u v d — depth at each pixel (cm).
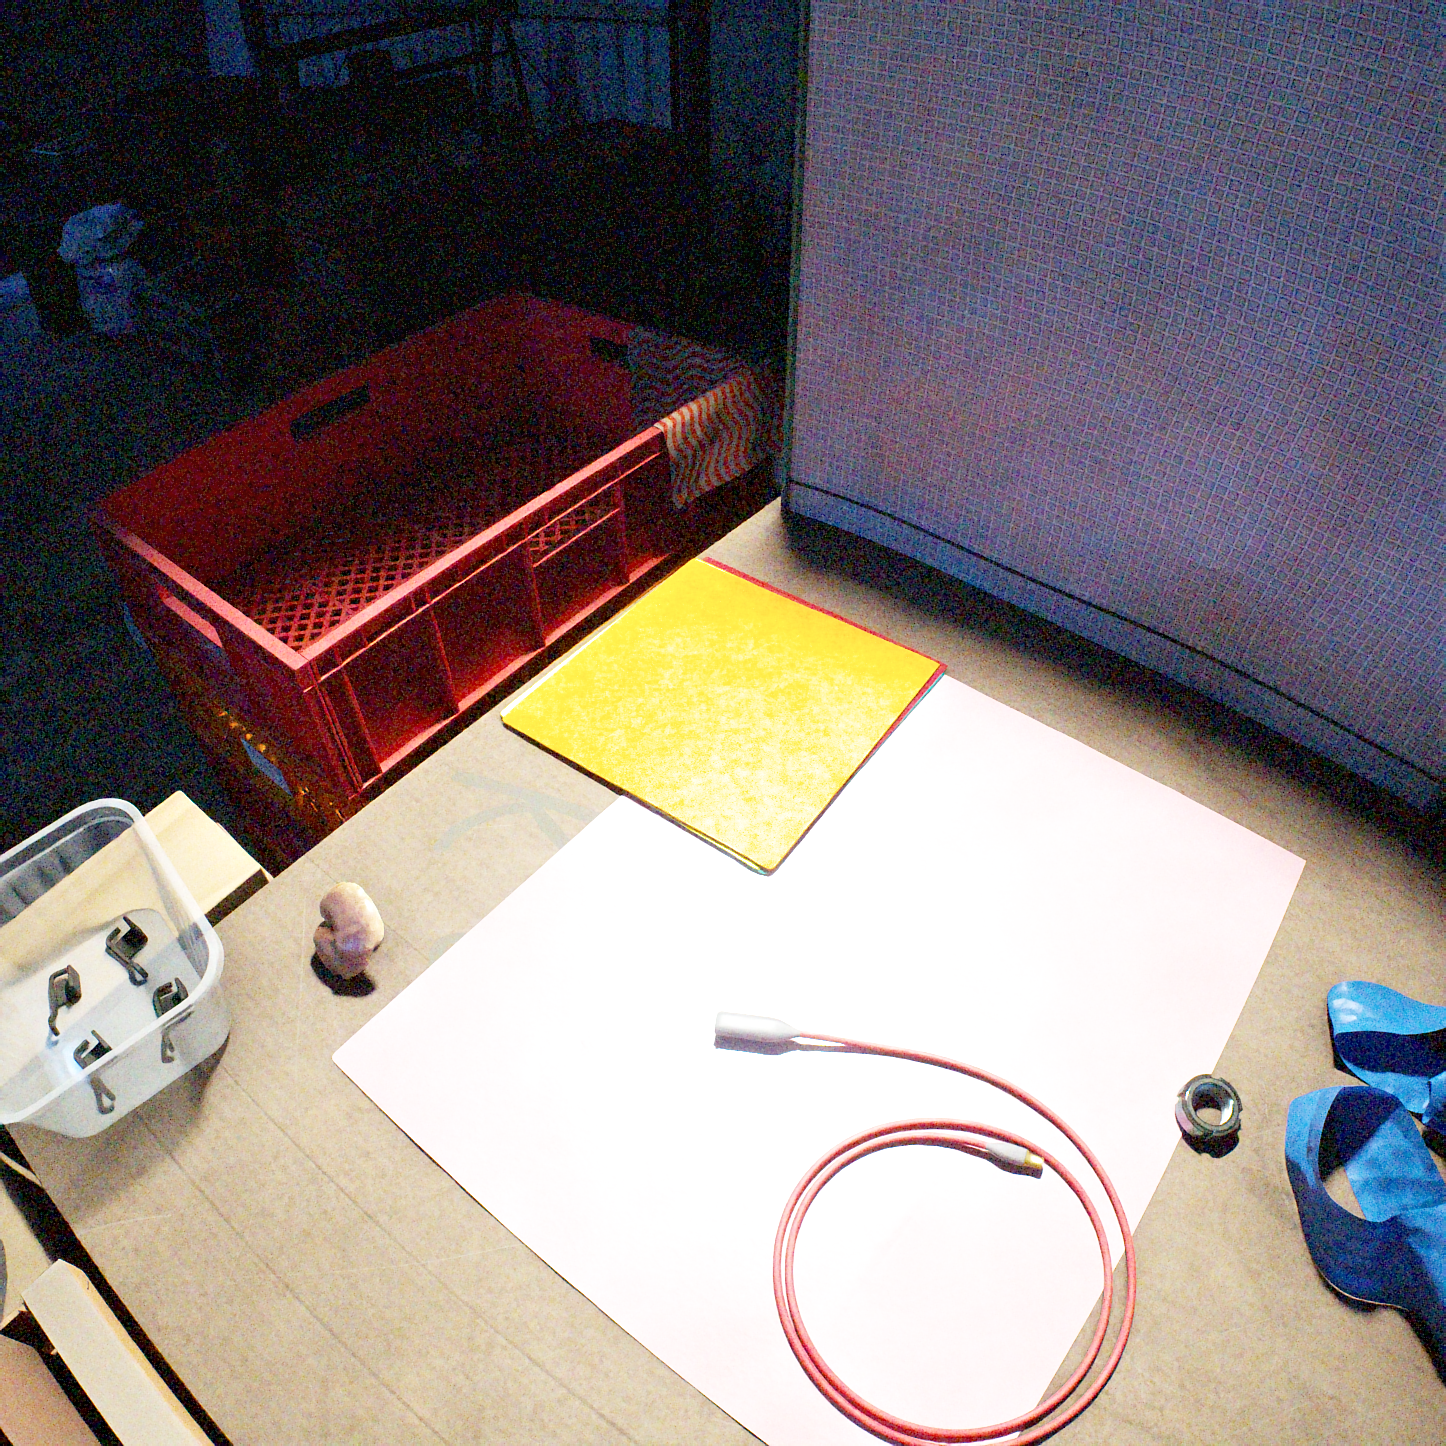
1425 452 52.5
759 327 251.9
